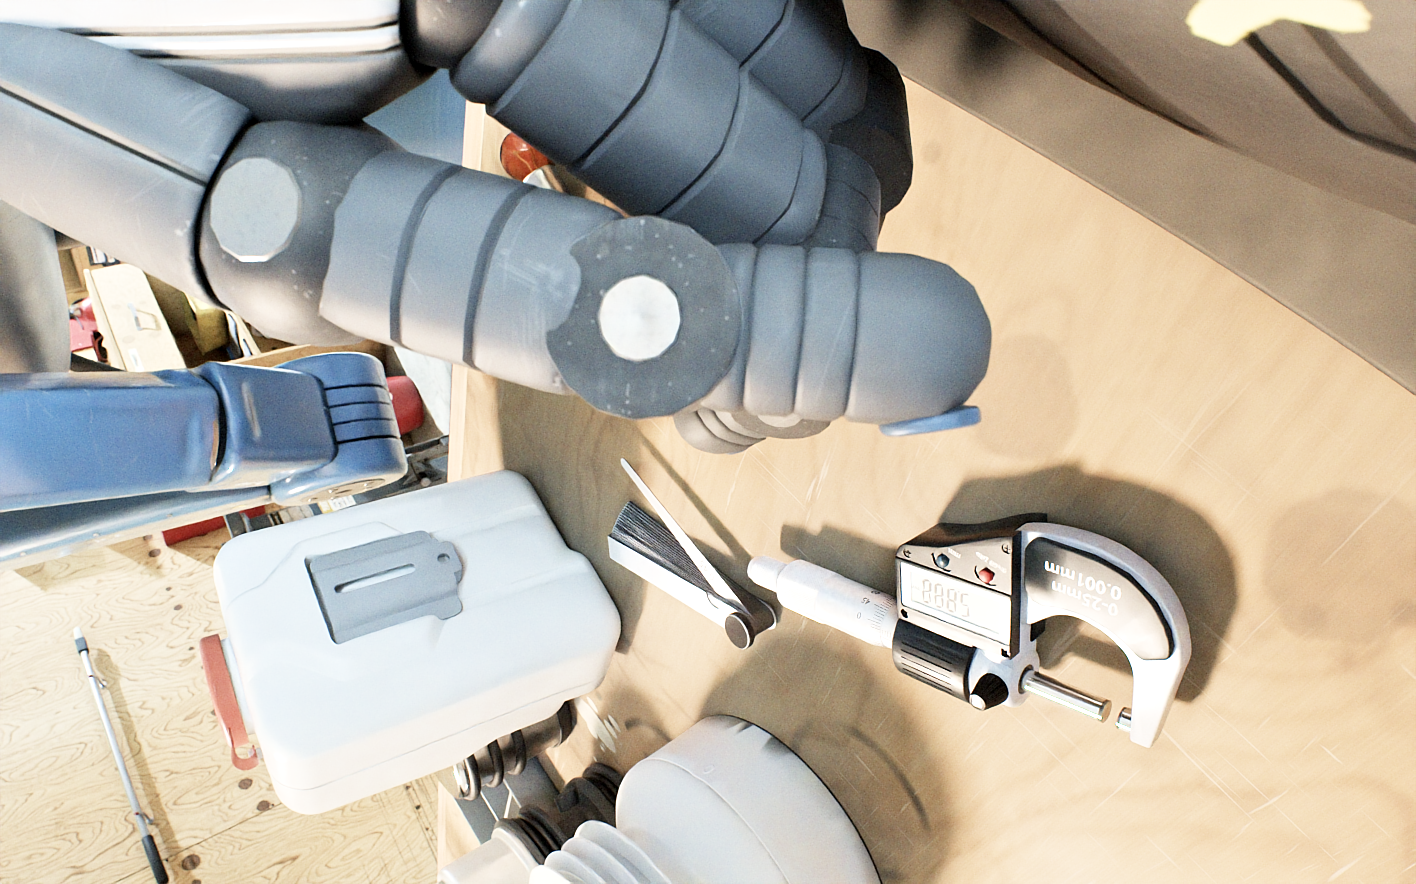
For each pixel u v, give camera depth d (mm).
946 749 283
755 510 326
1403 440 156
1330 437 167
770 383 98
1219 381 182
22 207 106
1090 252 197
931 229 229
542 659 394
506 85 98
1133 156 177
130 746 2191
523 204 100
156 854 1966
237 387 554
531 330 98
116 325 2831
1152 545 206
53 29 91
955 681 239
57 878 1893
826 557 302
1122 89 94
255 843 2102
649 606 413
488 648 382
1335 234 151
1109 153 180
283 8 87
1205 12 67
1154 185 175
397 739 367
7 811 1967
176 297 3306
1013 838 271
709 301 96
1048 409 218
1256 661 192
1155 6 72
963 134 213
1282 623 185
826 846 327
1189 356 186
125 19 89
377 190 99
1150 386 195
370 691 353
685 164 106
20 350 513
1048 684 228
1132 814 232
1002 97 196
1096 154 183
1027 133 194
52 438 444
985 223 216
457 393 522
